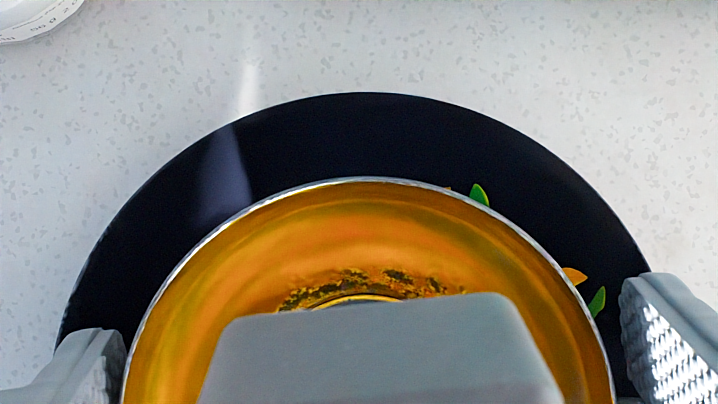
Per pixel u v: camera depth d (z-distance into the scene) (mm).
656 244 313
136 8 315
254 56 314
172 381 280
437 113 289
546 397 106
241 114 314
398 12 315
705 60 315
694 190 313
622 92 315
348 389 110
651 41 315
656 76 315
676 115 314
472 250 284
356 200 276
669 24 315
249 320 135
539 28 315
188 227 294
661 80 315
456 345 119
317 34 315
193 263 264
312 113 289
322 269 296
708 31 315
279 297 296
